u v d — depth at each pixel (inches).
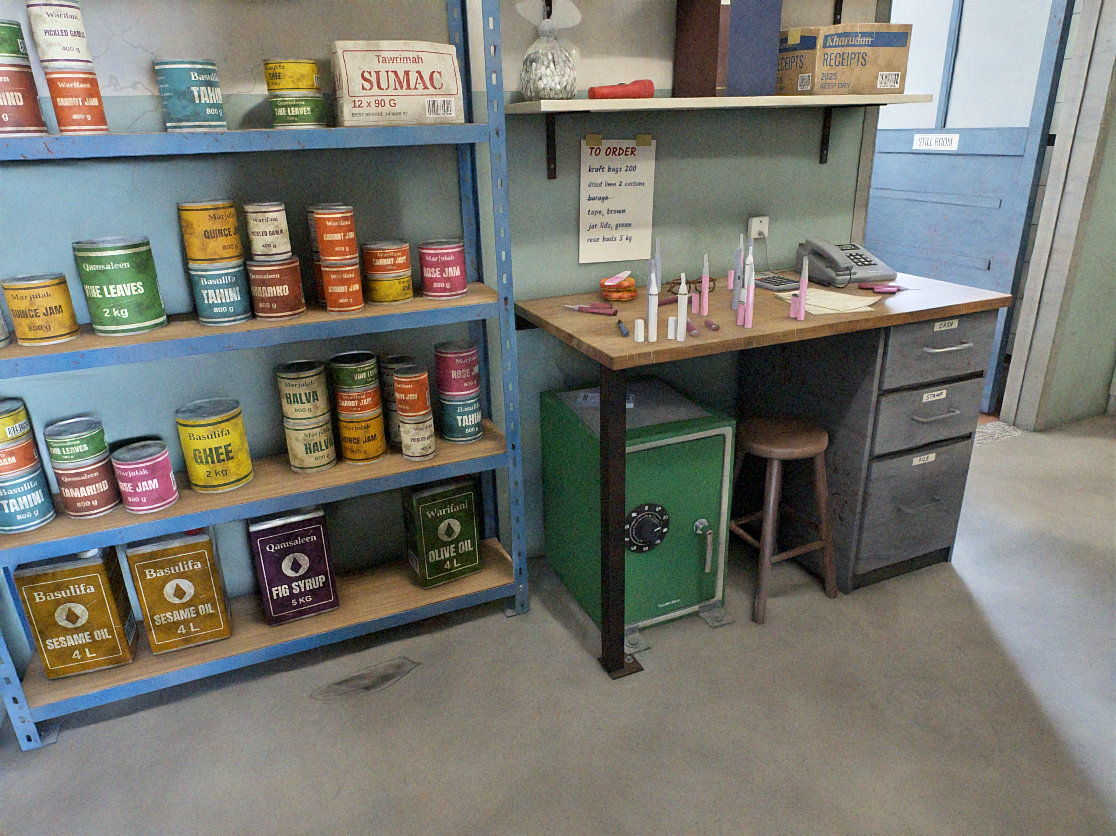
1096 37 97.57
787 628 72.31
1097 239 106.35
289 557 66.79
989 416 121.57
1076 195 103.15
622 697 64.24
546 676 66.99
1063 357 112.05
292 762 58.65
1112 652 67.72
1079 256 105.84
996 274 116.94
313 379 63.49
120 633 62.89
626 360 56.01
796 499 81.78
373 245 63.85
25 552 55.68
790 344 78.43
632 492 66.64
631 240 77.41
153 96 57.61
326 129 54.37
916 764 56.66
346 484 63.85
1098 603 74.52
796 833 51.48
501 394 77.51
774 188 82.39
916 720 60.79
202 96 51.91
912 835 51.07
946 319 68.98
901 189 132.58
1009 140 111.08
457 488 71.37
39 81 54.63
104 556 61.09
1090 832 50.88
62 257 58.69
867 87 72.65
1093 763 56.26
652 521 67.45
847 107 79.17
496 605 77.23
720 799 54.25
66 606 60.68
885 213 136.97
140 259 55.73
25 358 51.66
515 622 74.47
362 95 56.22
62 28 48.61
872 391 69.00
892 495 74.06
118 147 49.83
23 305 53.12
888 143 133.29
